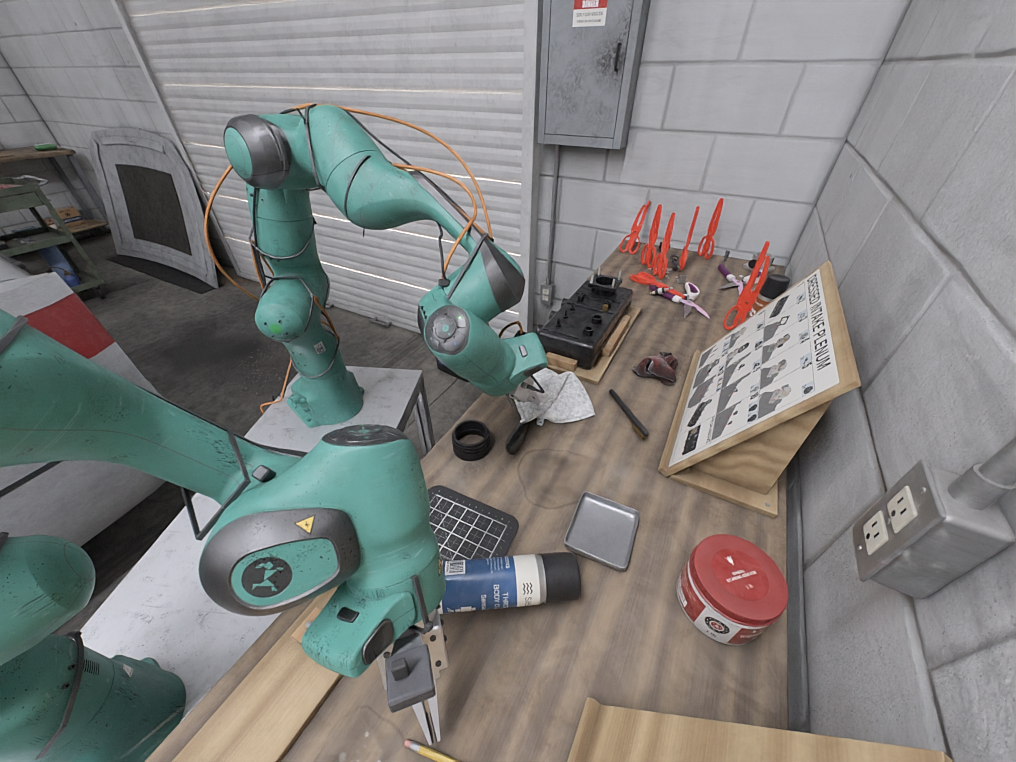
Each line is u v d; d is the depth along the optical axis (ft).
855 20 3.800
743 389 2.288
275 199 2.348
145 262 12.488
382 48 6.021
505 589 1.692
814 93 4.200
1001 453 0.938
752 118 4.545
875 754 0.796
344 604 1.120
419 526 1.143
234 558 0.909
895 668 1.182
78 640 1.549
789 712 1.654
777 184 4.770
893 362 1.783
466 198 6.707
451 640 1.712
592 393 3.004
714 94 4.586
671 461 2.397
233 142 1.914
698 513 2.195
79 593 1.326
